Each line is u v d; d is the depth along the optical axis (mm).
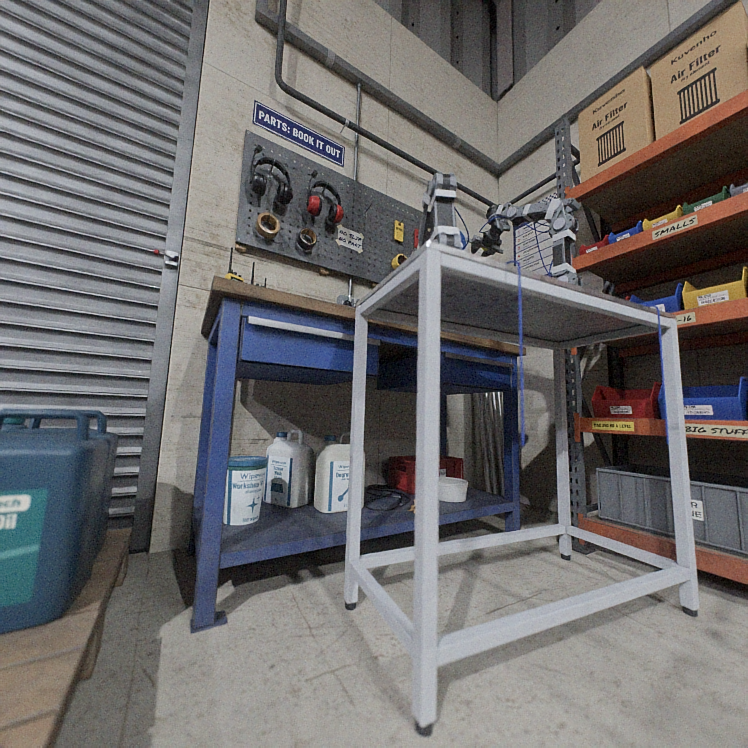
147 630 793
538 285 779
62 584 613
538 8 2496
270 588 1002
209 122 1452
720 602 1008
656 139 1361
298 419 1555
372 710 598
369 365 1124
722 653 781
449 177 980
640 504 1259
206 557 819
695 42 1278
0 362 1103
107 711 578
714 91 1216
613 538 1279
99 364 1245
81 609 641
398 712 596
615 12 1923
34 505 595
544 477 2038
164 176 1415
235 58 1541
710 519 1095
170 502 1258
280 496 1280
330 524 1083
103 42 1331
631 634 840
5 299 1117
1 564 568
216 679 655
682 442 981
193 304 1357
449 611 913
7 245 1140
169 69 1462
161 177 1409
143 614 854
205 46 1473
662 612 944
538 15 2489
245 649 741
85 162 1270
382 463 1785
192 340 1344
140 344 1319
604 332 1211
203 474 1255
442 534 1519
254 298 911
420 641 568
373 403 1786
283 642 768
